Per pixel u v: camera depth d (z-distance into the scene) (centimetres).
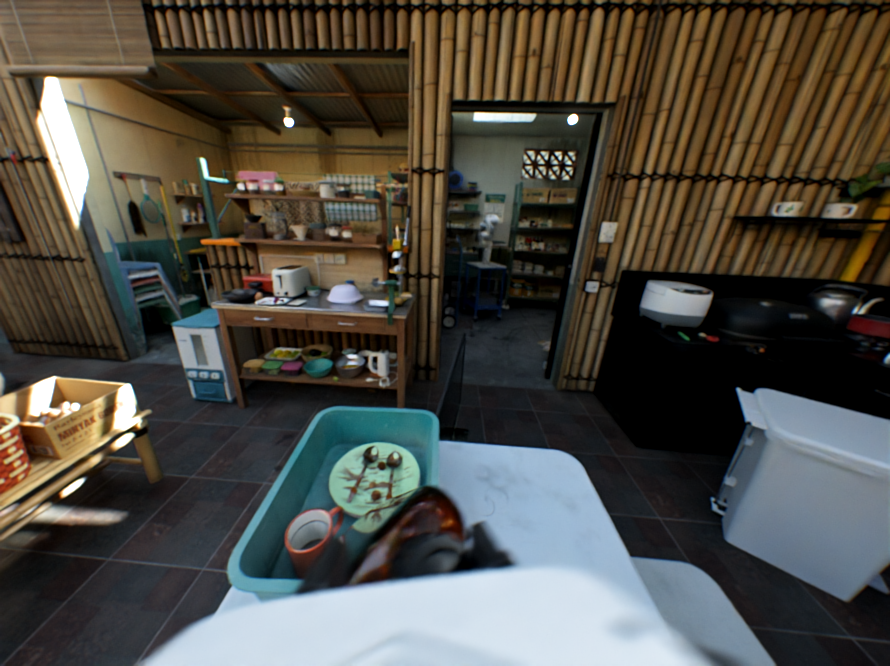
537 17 165.0
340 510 56.9
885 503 99.9
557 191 412.7
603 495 153.9
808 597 114.3
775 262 200.6
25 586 109.0
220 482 153.2
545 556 57.0
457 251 461.5
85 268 239.4
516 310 461.4
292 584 41.8
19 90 198.3
